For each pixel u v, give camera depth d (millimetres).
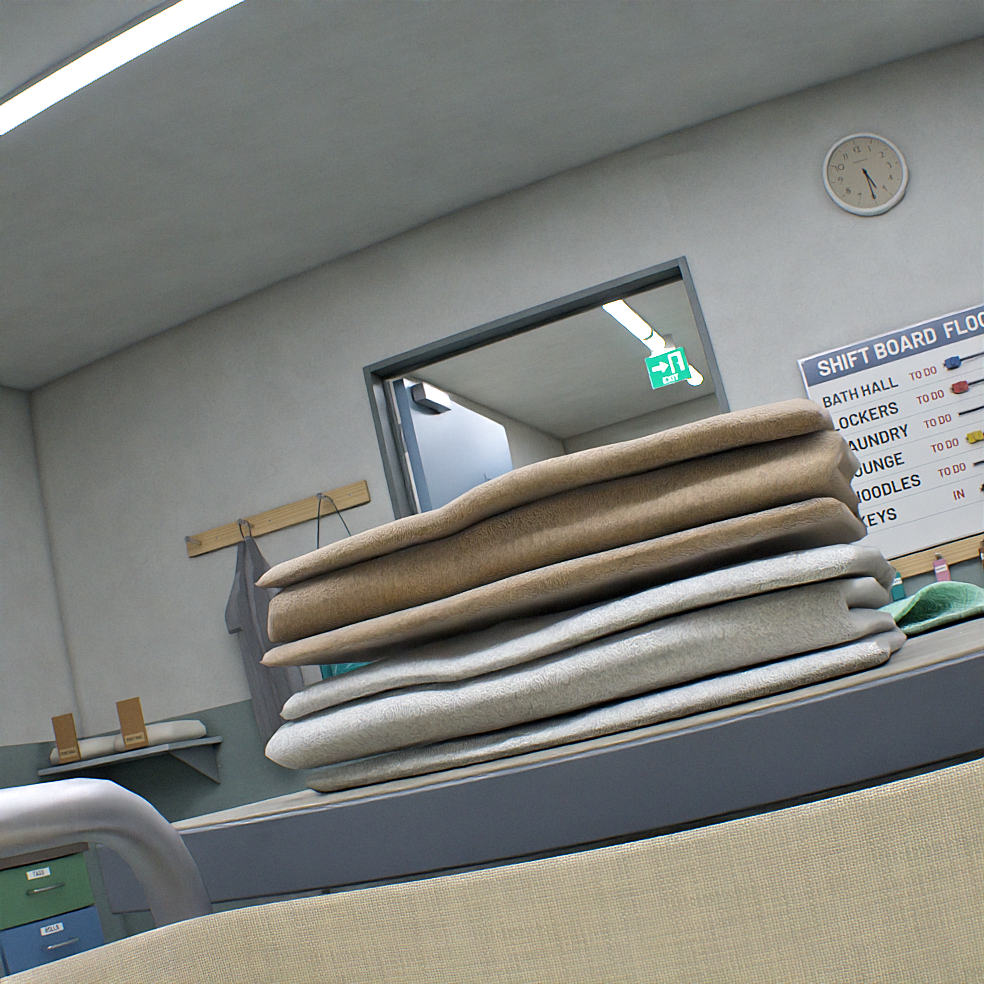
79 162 2859
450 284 3754
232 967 403
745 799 427
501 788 462
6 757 3715
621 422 7355
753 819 354
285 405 3932
